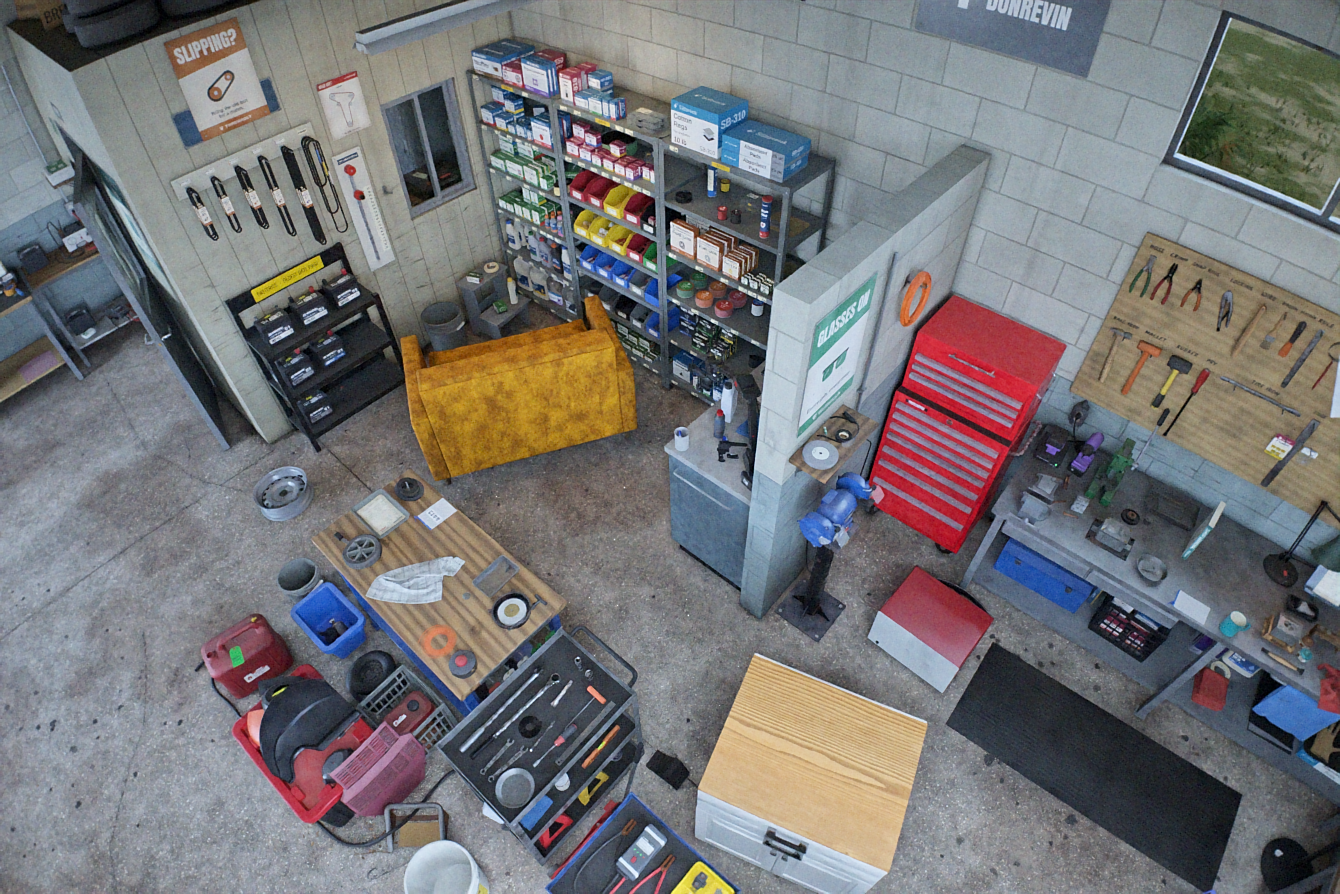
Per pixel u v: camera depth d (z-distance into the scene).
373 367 5.288
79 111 3.293
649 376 5.412
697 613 4.041
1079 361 3.481
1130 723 3.552
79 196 3.480
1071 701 3.647
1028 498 3.228
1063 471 3.577
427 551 3.324
